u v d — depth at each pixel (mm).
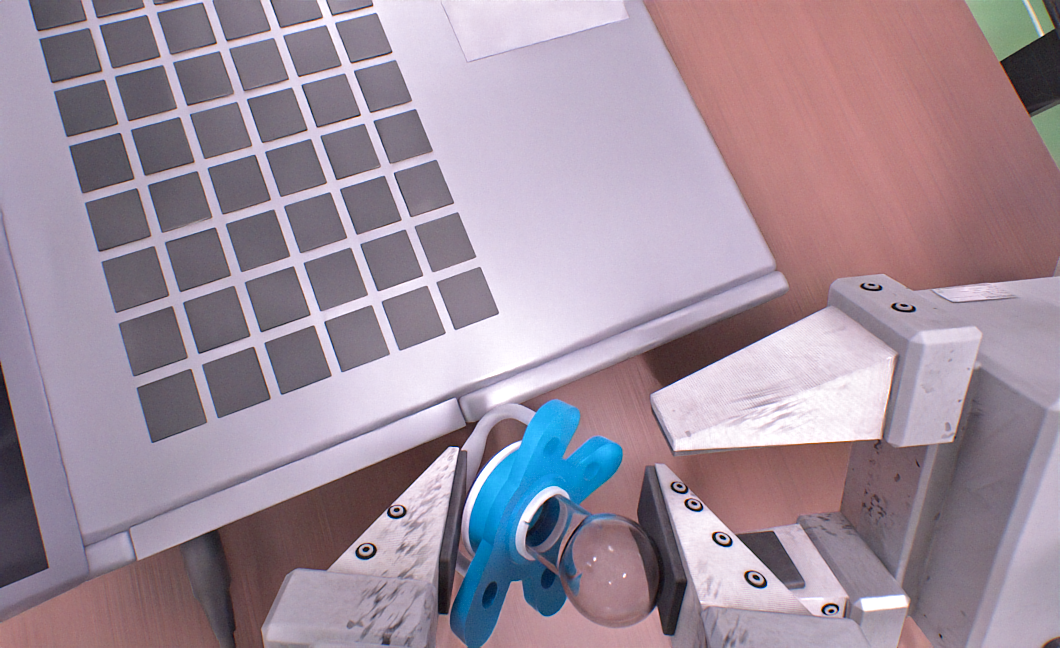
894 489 121
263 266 173
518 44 203
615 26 211
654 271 189
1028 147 243
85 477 154
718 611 87
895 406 100
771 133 228
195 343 165
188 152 178
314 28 194
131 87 181
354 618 84
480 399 172
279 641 81
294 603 85
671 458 192
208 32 189
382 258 178
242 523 171
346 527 174
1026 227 233
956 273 224
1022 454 95
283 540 171
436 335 174
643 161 199
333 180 183
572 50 206
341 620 83
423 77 196
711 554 102
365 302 175
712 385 113
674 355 201
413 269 178
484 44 202
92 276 166
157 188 174
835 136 232
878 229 224
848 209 225
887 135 235
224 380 163
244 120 184
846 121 235
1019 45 1258
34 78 178
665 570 105
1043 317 112
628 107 203
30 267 165
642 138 201
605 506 186
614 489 187
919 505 114
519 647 173
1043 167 242
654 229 193
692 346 203
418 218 183
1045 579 103
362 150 186
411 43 198
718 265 193
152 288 167
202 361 165
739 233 197
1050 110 1225
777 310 210
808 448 199
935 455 109
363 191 182
